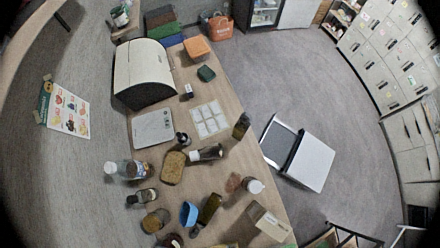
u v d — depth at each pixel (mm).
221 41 2047
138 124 650
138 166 461
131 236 366
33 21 52
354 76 1863
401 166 1135
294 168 1306
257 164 601
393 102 1241
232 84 1776
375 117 1604
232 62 1896
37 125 177
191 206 480
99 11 516
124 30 655
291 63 1899
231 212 537
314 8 1733
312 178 1262
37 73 180
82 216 227
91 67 451
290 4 1625
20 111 128
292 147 1488
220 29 1836
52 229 126
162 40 1309
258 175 586
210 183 579
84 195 268
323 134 1545
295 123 1598
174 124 666
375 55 1303
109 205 349
